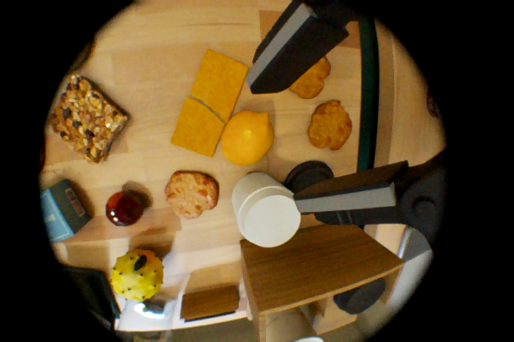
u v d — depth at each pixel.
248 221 0.201
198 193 0.252
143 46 0.199
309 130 0.263
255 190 0.208
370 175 0.053
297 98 0.252
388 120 0.305
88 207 0.239
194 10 0.198
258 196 0.201
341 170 0.298
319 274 0.215
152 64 0.208
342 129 0.268
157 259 0.249
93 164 0.209
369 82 0.351
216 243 0.292
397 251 0.397
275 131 0.260
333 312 0.284
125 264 0.215
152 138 0.232
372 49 0.322
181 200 0.253
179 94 0.223
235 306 0.280
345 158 0.294
